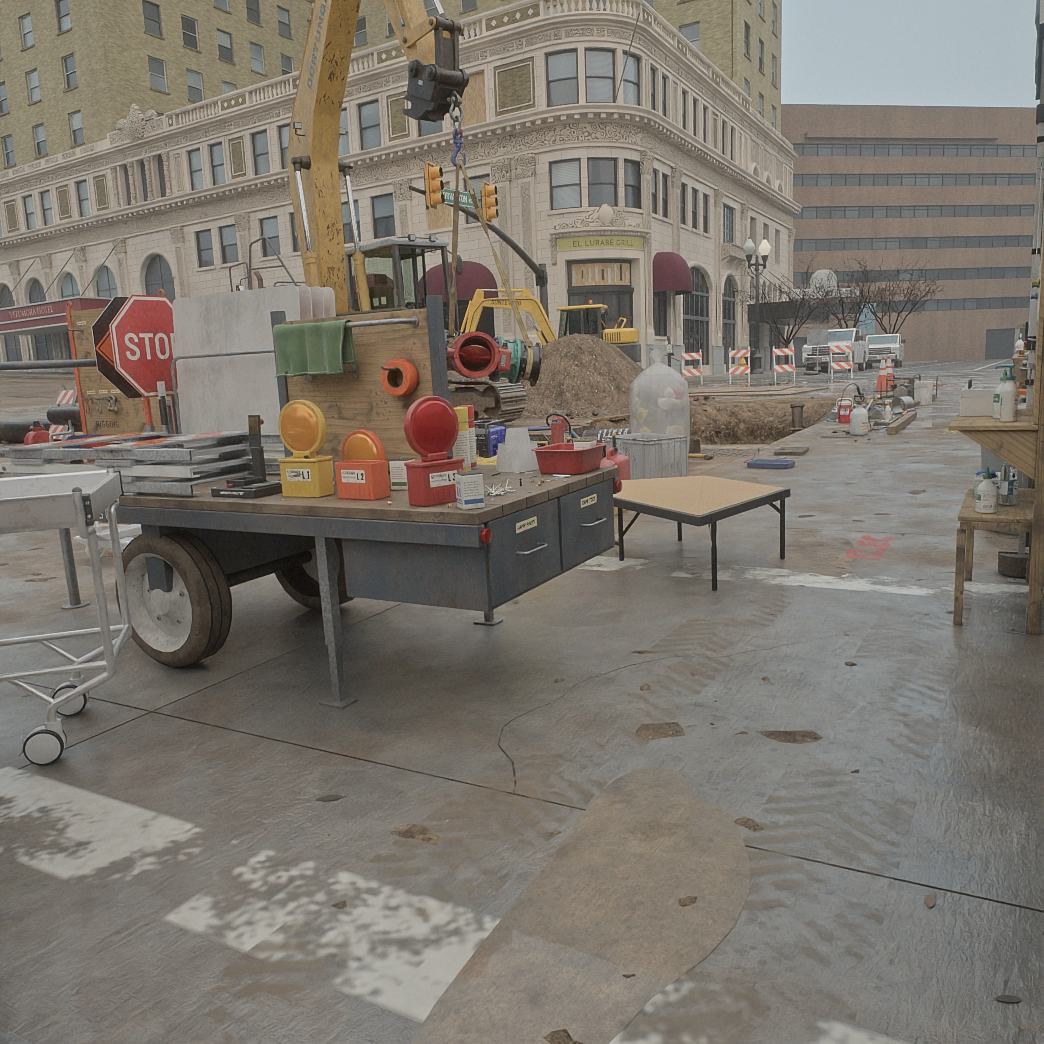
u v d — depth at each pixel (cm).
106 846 206.9
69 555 425.9
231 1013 150.7
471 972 157.7
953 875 178.6
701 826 202.2
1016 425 308.9
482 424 887.3
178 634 331.6
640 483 486.0
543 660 319.2
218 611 319.2
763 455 881.1
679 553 475.7
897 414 1277.2
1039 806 202.7
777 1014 144.0
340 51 1293.7
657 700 277.0
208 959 165.0
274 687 306.2
